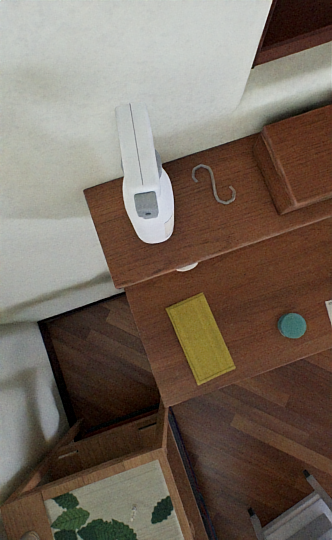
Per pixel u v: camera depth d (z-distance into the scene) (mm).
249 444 1803
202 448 1801
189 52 271
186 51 269
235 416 1821
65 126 309
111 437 1370
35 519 1000
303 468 1788
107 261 435
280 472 1786
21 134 299
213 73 306
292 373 1847
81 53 237
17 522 999
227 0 236
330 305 1094
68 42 225
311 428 1812
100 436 1371
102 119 317
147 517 998
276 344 1080
